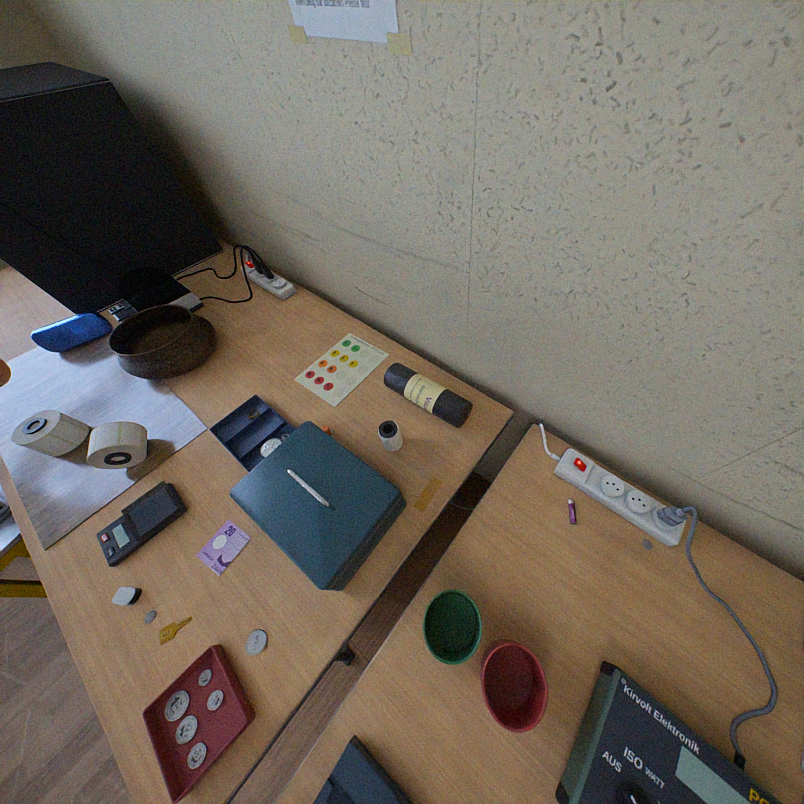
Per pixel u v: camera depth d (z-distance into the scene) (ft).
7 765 2.982
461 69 1.180
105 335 2.896
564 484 1.984
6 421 2.365
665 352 1.437
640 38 0.863
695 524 1.465
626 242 1.229
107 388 2.527
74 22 2.803
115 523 1.868
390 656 1.516
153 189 2.976
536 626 1.569
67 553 1.824
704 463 1.734
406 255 2.120
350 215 2.206
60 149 2.455
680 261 1.159
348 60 1.435
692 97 0.877
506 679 1.448
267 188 2.667
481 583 1.683
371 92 1.472
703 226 1.051
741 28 0.756
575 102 1.040
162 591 1.700
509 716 1.309
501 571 1.713
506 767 1.300
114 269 3.033
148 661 1.529
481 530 1.838
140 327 2.677
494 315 1.980
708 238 1.064
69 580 1.742
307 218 2.592
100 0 2.327
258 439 2.218
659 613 1.587
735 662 1.471
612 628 1.557
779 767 1.281
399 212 1.888
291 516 1.631
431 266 2.038
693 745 1.196
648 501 1.781
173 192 3.098
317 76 1.597
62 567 1.781
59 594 1.704
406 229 1.949
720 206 0.992
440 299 2.215
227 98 2.176
